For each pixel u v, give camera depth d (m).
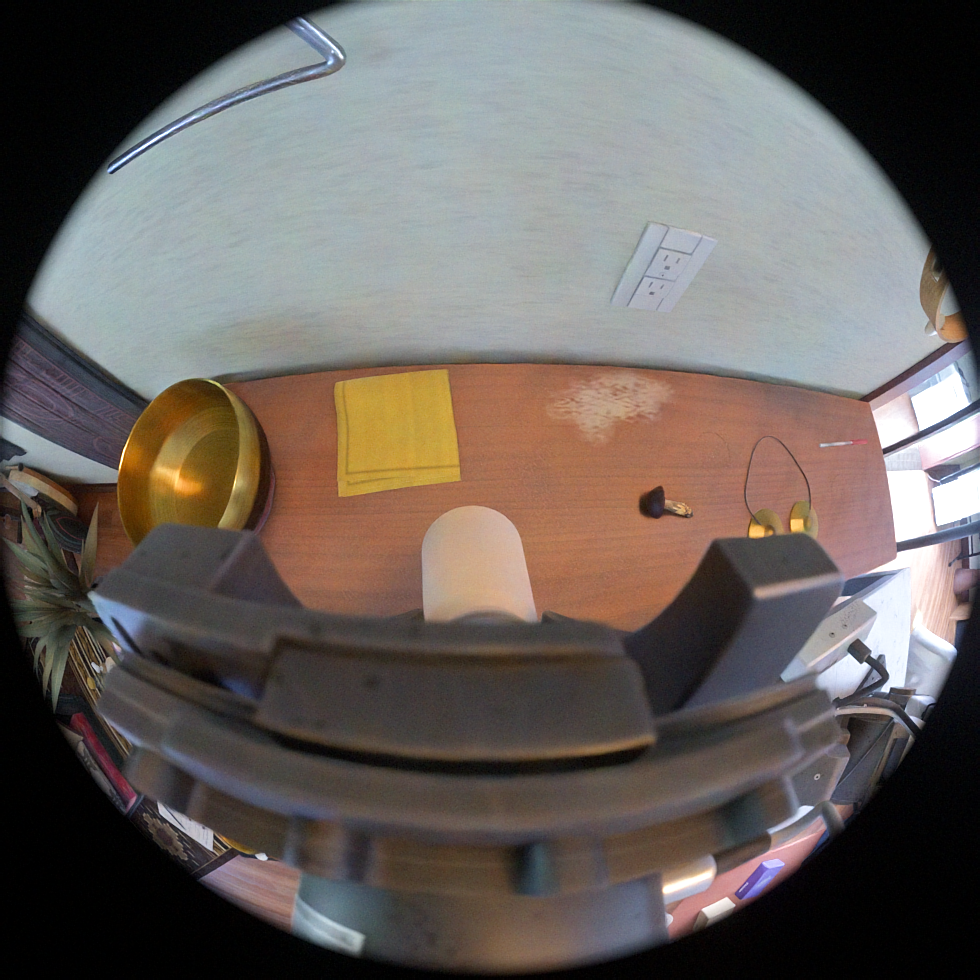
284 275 0.280
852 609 0.164
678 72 0.105
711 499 0.408
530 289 0.336
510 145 0.182
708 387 0.446
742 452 0.426
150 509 0.311
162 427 0.320
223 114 0.108
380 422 0.399
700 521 0.400
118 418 0.436
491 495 0.396
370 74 0.117
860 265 0.210
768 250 0.242
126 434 0.500
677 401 0.436
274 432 0.400
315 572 0.366
